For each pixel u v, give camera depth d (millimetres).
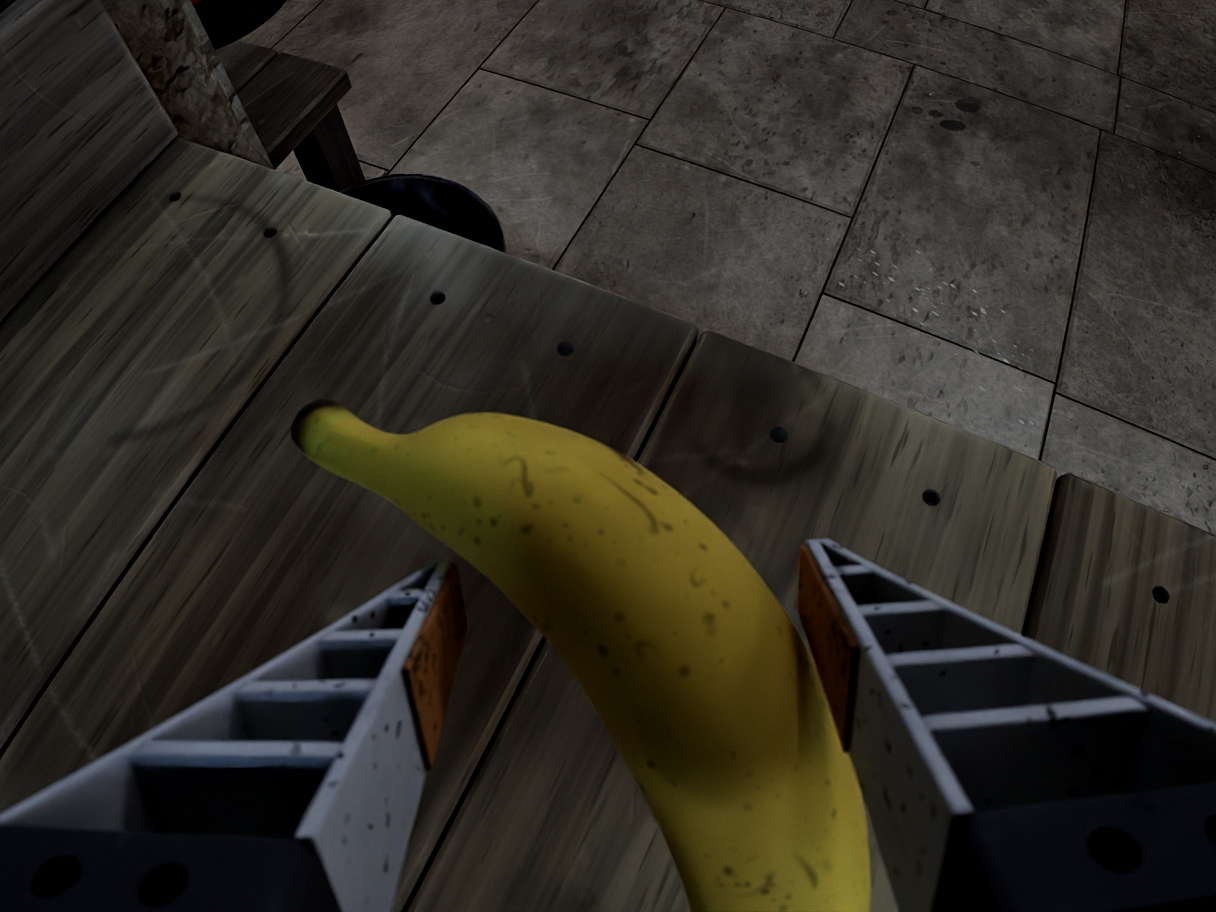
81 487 271
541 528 115
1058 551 255
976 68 1651
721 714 107
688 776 107
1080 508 261
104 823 82
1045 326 1328
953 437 275
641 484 124
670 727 107
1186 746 74
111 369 294
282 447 277
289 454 276
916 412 280
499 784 225
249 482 271
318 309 309
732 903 107
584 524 115
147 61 340
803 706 113
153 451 277
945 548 256
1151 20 1758
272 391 288
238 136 415
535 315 302
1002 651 91
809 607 122
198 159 347
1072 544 256
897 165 1508
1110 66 1666
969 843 64
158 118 338
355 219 326
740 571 122
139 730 233
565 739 231
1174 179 1498
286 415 283
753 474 270
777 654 115
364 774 84
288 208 330
